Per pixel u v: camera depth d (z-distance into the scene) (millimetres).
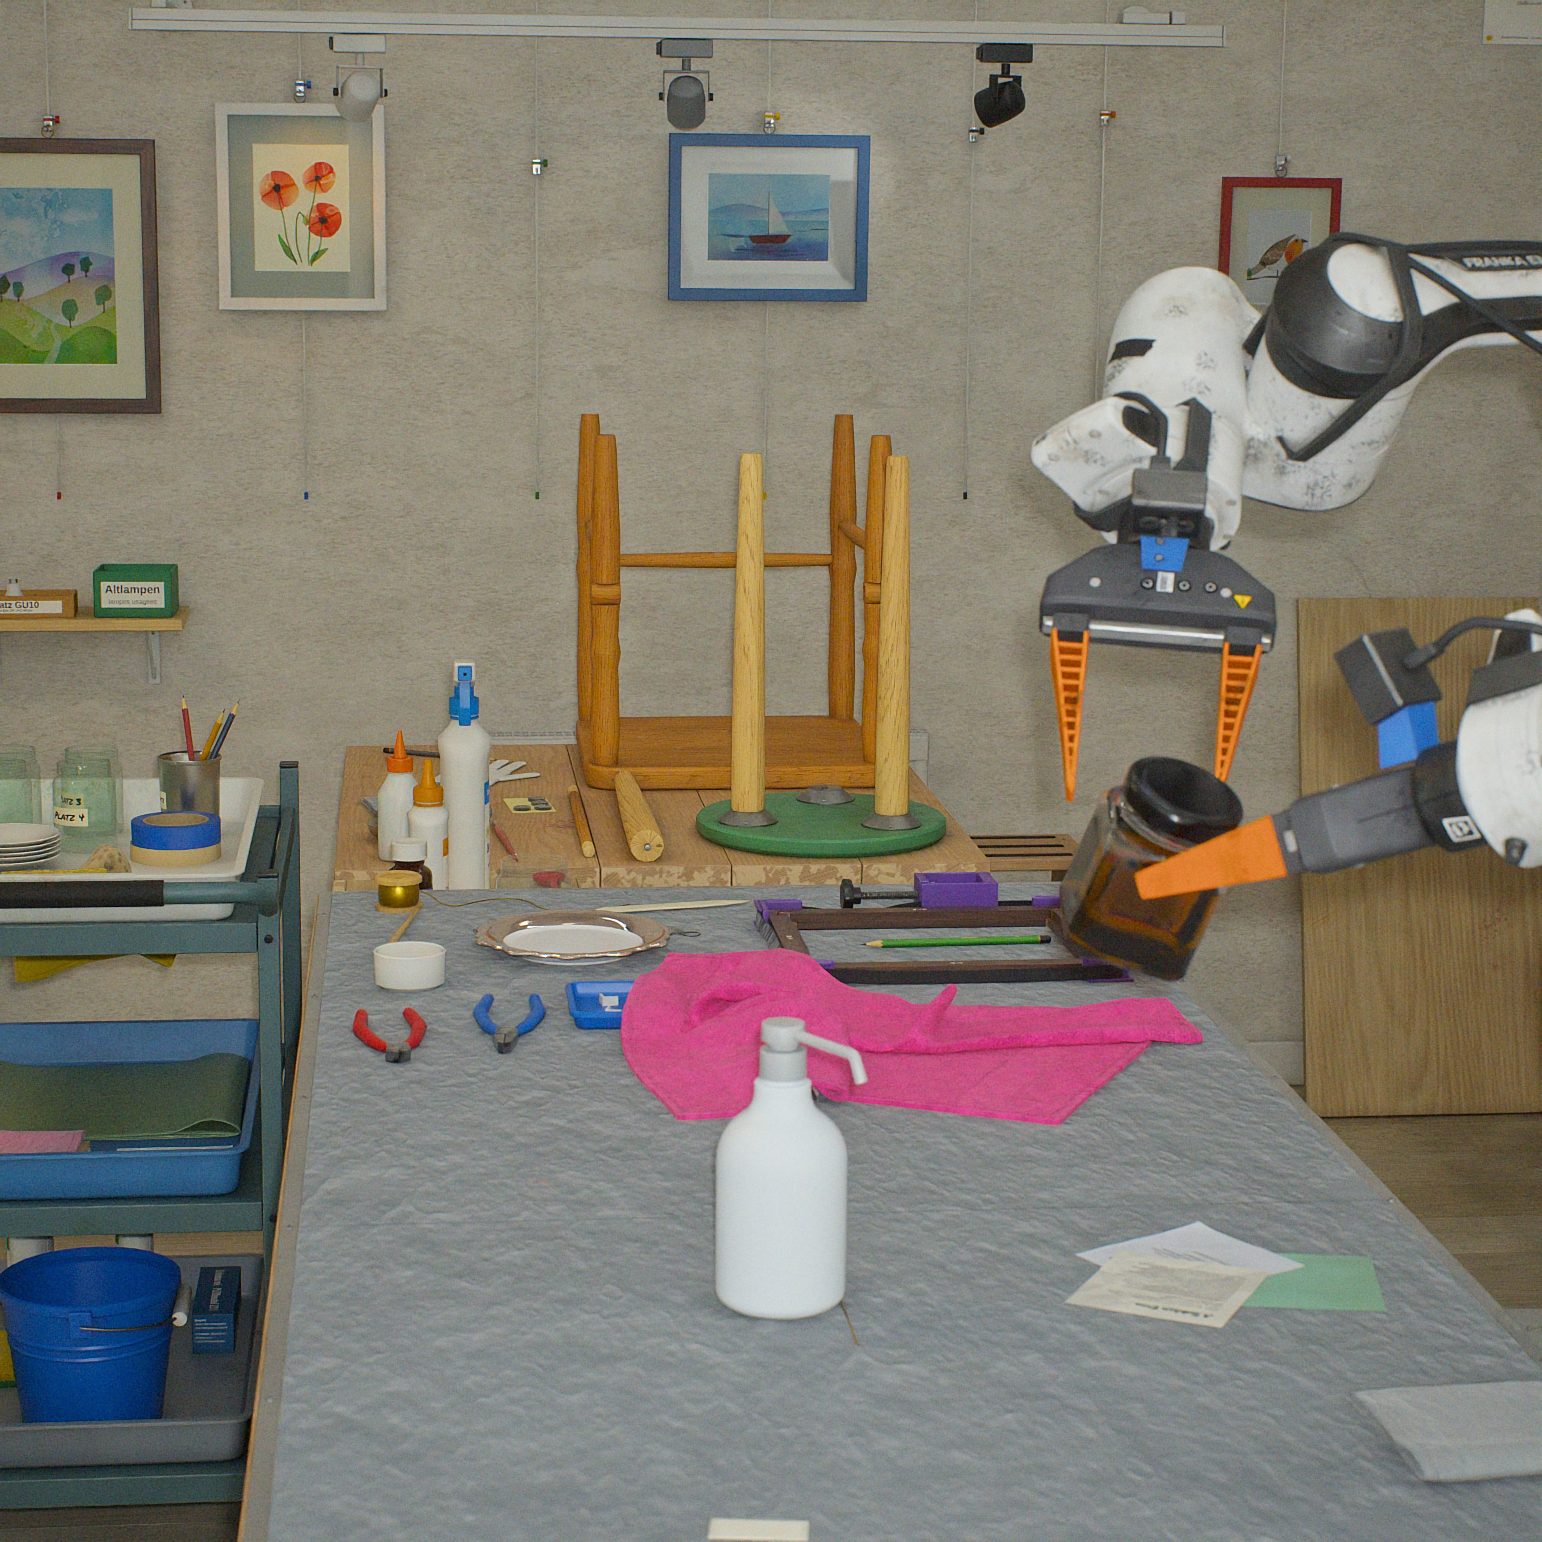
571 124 5278
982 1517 1661
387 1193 2175
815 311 5378
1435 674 5547
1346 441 1917
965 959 2839
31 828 3642
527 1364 1867
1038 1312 1961
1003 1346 1904
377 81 4931
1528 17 5418
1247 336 1956
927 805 3932
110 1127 3643
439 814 3318
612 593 4086
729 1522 1651
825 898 3071
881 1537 1636
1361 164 5434
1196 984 5668
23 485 5287
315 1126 2324
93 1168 3409
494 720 5444
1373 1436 1774
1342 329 1856
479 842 3459
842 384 5405
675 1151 2275
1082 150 5378
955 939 2885
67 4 5156
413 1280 2005
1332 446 1920
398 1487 1691
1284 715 5596
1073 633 1850
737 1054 2456
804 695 5495
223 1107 3672
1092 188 5391
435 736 5438
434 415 5340
